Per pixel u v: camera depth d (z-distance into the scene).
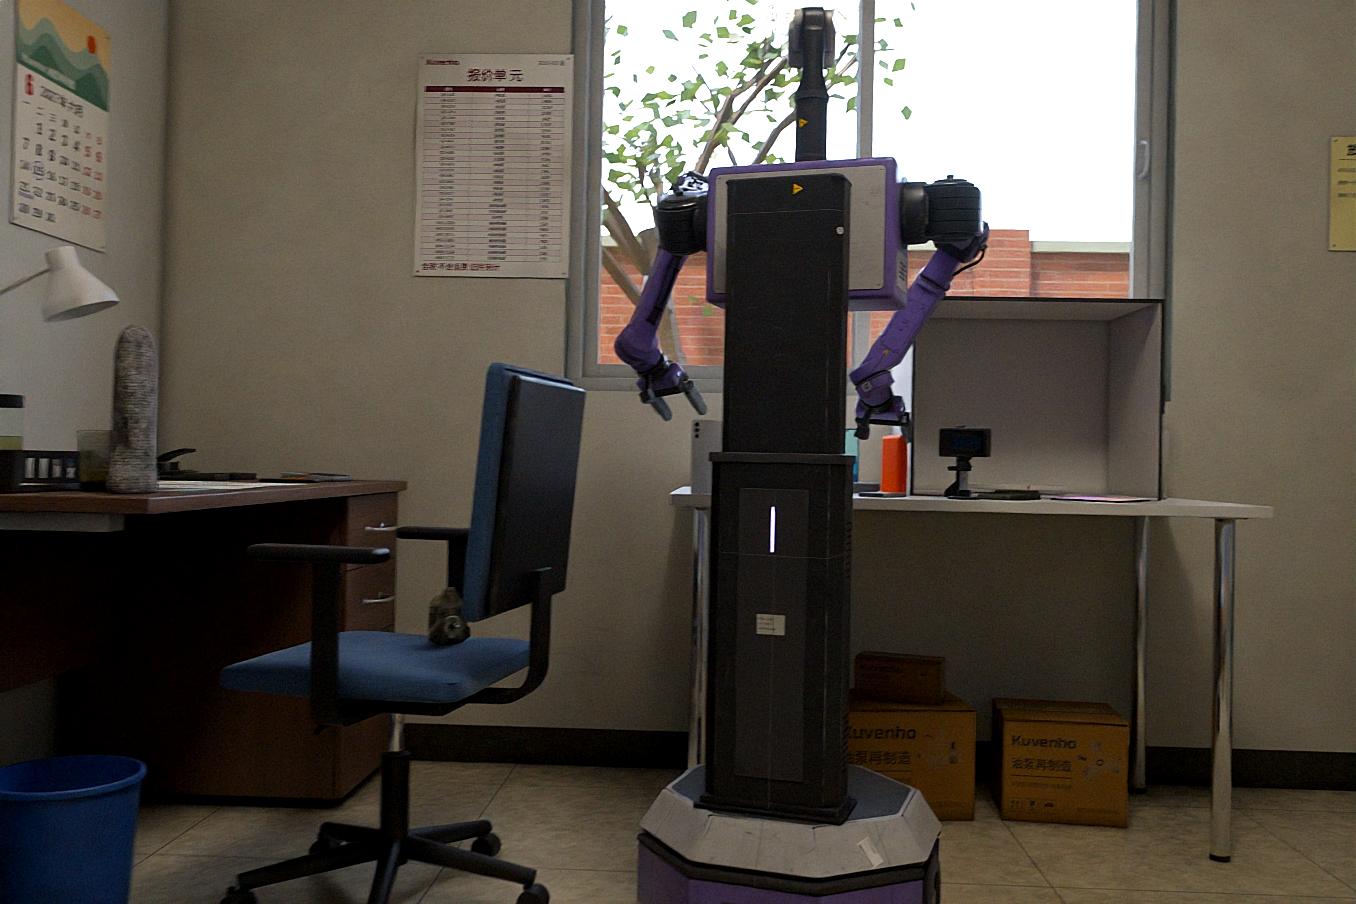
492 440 1.959
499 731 3.209
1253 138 3.136
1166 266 3.193
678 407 3.197
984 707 3.152
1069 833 2.698
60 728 2.810
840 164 2.055
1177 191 3.144
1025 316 3.049
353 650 2.167
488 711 3.211
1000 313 2.999
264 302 3.251
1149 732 3.132
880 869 1.893
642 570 3.196
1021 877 2.403
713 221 2.127
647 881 2.036
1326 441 3.119
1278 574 3.121
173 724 2.761
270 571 2.754
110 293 2.273
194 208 3.262
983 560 3.156
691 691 2.583
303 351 3.244
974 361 3.115
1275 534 3.123
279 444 3.245
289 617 2.751
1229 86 3.141
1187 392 3.137
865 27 3.252
